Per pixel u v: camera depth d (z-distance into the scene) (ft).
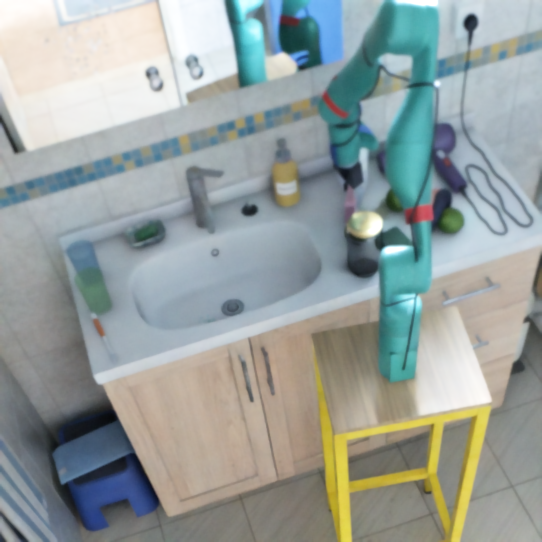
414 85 4.403
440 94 6.601
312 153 6.685
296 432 7.576
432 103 4.424
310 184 6.775
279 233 6.662
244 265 6.855
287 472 8.100
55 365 7.806
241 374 6.541
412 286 4.757
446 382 5.535
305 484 8.509
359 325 5.894
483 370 7.668
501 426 8.631
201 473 7.647
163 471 7.367
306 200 6.674
